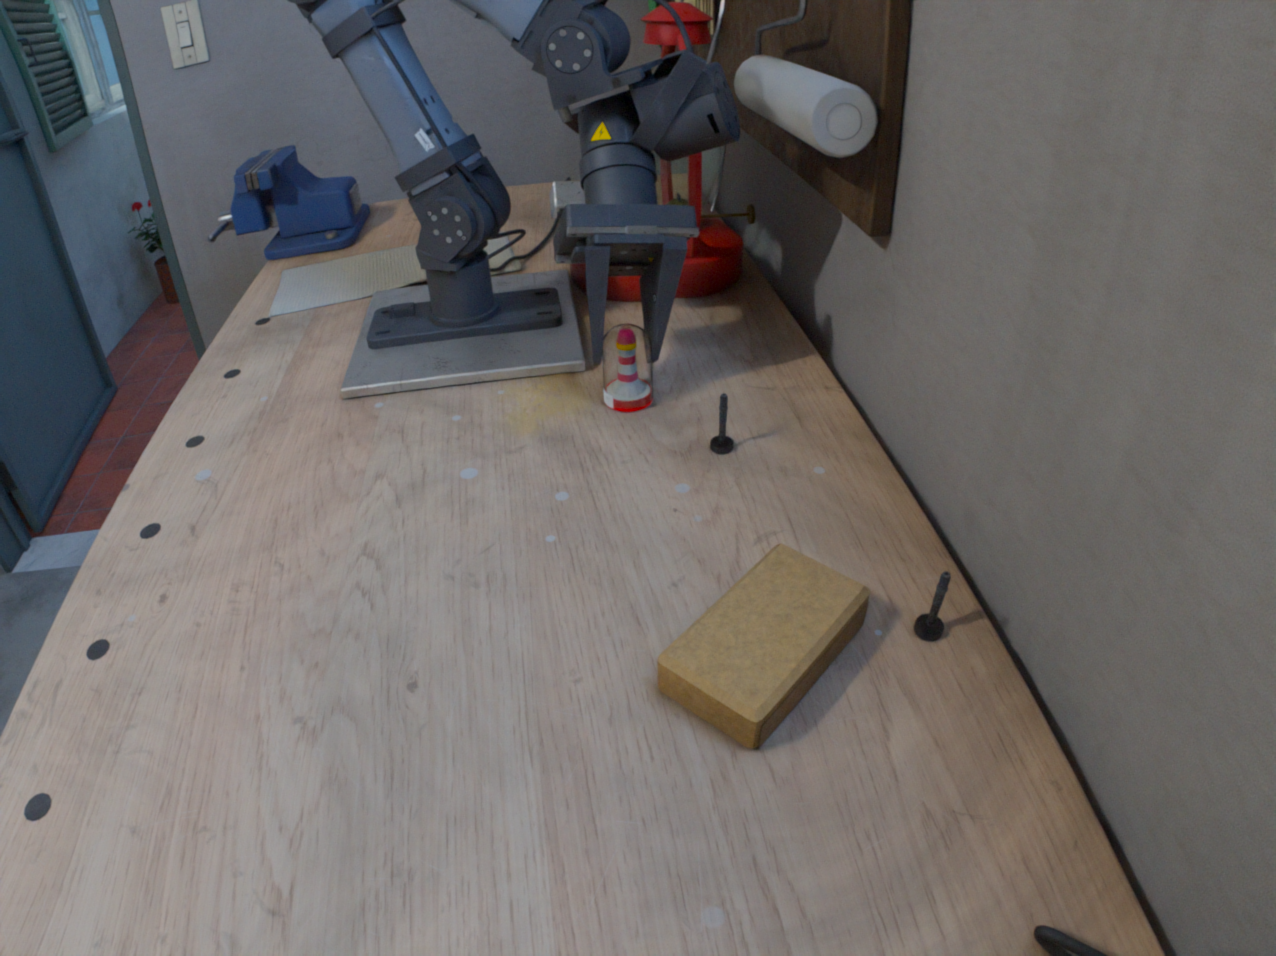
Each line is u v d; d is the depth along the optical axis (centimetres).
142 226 307.3
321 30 55.4
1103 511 34.6
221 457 59.4
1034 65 33.4
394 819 34.9
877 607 44.9
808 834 33.9
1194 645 28.2
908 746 37.3
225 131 122.0
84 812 33.8
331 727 39.1
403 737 38.7
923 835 33.3
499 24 52.3
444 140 59.6
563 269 86.3
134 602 46.4
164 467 58.7
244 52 113.7
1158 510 30.4
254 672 42.0
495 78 125.5
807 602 41.2
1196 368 26.8
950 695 39.6
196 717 39.2
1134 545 32.3
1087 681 36.6
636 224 55.3
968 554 49.4
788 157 69.3
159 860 32.1
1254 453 24.1
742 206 95.4
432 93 61.0
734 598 41.6
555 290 76.4
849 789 35.6
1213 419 26.2
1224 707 26.3
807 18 57.8
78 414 223.3
